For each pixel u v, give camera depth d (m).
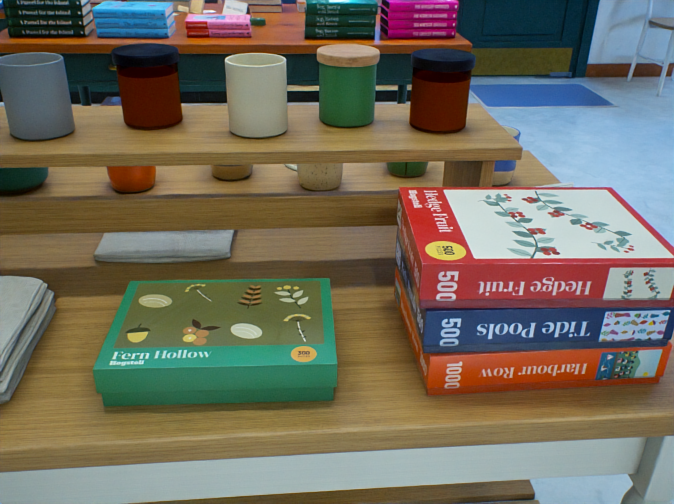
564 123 4.064
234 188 1.192
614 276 0.654
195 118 0.918
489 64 5.005
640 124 4.069
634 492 0.848
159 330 0.717
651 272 0.653
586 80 5.024
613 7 4.893
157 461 0.656
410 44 2.267
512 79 5.018
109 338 0.703
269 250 0.988
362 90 0.872
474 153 0.836
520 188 0.808
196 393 0.683
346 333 0.805
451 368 0.691
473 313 0.665
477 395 0.709
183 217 0.939
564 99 4.529
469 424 0.673
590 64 5.069
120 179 1.145
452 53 0.871
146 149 0.805
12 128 0.822
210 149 0.809
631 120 4.139
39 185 1.187
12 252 0.968
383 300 0.872
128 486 0.753
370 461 0.770
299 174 1.184
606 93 4.700
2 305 0.761
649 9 4.730
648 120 4.144
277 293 0.787
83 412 0.676
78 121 0.896
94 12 2.221
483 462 0.787
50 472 0.733
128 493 0.758
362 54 0.857
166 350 0.686
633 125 4.049
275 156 0.814
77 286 0.889
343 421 0.671
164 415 0.674
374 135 0.868
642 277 0.656
